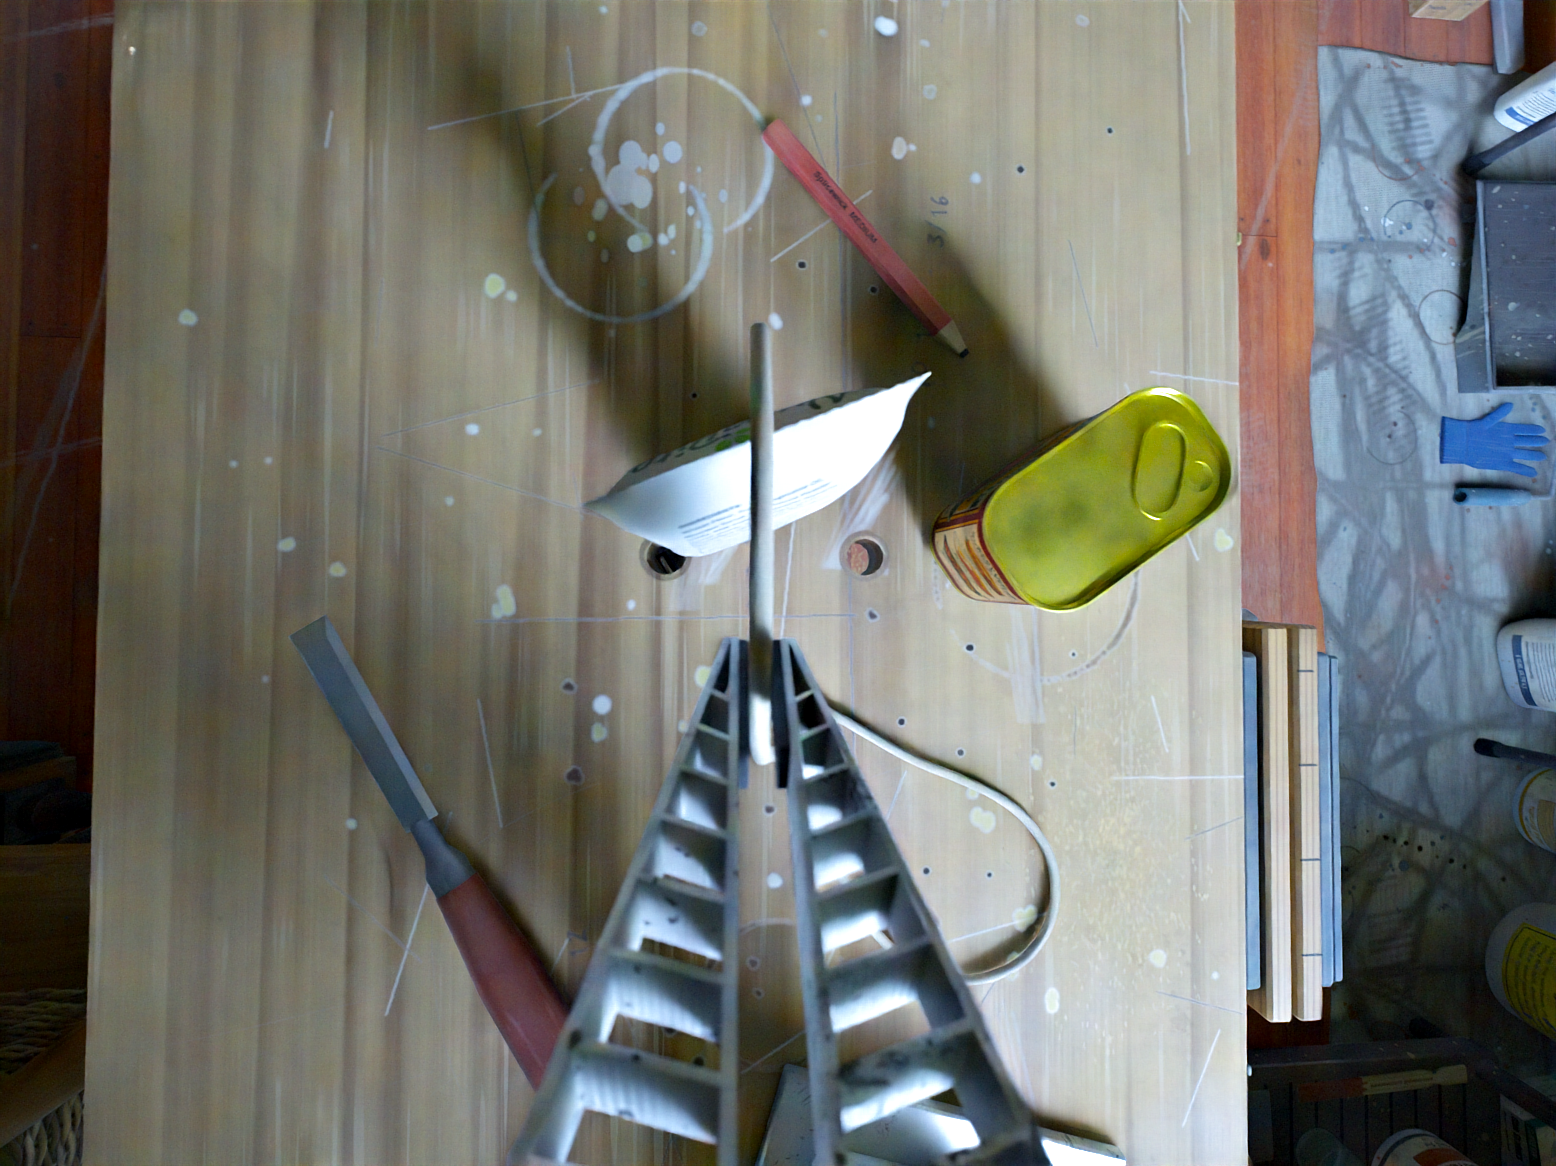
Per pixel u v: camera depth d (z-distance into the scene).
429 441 0.308
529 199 0.314
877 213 0.328
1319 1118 1.063
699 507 0.151
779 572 0.320
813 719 0.122
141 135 0.300
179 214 0.301
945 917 0.323
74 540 1.031
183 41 0.303
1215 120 0.344
